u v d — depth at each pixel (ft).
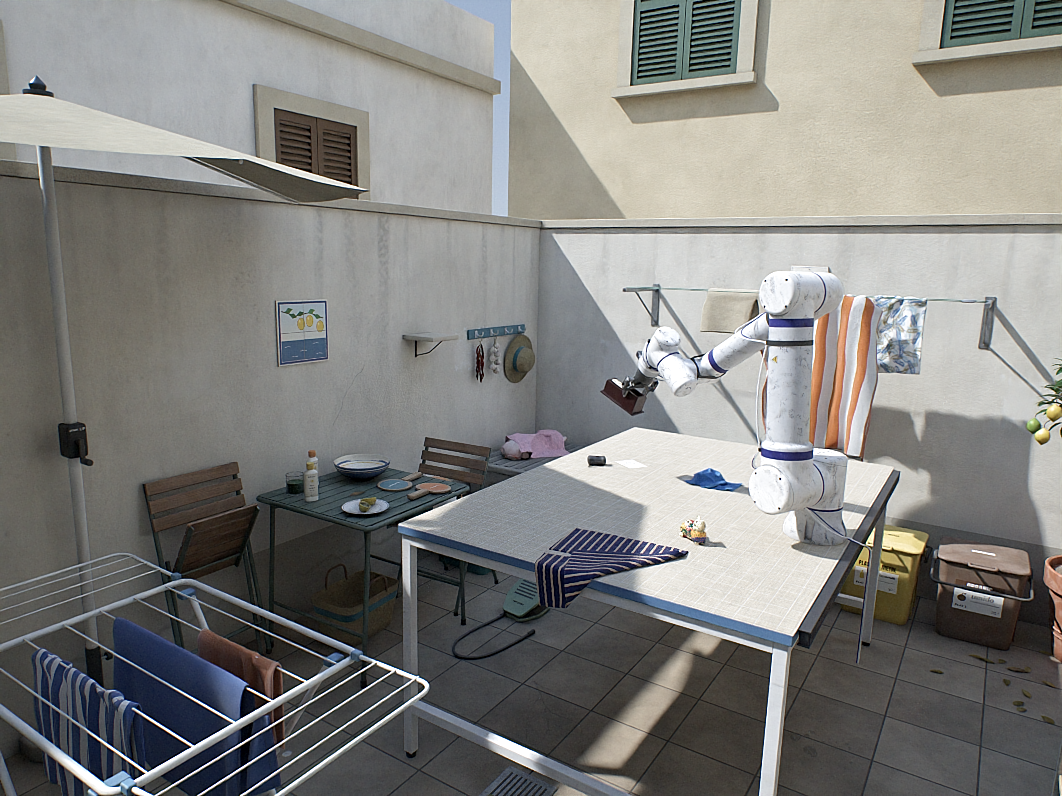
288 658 10.729
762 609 6.300
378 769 8.440
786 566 7.222
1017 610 11.233
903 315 11.937
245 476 10.743
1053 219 11.362
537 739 9.037
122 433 9.142
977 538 12.632
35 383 8.246
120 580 9.355
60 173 8.135
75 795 5.095
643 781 8.345
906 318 11.901
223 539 9.983
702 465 10.822
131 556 6.711
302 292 11.194
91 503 8.930
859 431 11.889
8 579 8.263
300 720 9.300
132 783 3.883
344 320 11.973
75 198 8.356
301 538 11.782
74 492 8.441
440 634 11.520
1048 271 11.545
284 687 10.004
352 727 9.185
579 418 16.679
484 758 8.669
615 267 15.636
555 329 16.684
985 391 12.250
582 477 10.071
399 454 13.496
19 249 7.950
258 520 11.034
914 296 12.620
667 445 11.978
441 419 14.397
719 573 7.020
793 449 7.367
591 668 10.653
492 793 8.082
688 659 10.958
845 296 11.869
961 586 11.261
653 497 9.274
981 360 12.216
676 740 9.080
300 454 11.552
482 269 14.906
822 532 7.780
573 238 16.089
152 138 6.253
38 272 8.133
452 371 14.500
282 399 11.128
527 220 15.927
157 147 5.918
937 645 11.541
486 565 7.550
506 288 15.696
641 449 11.678
